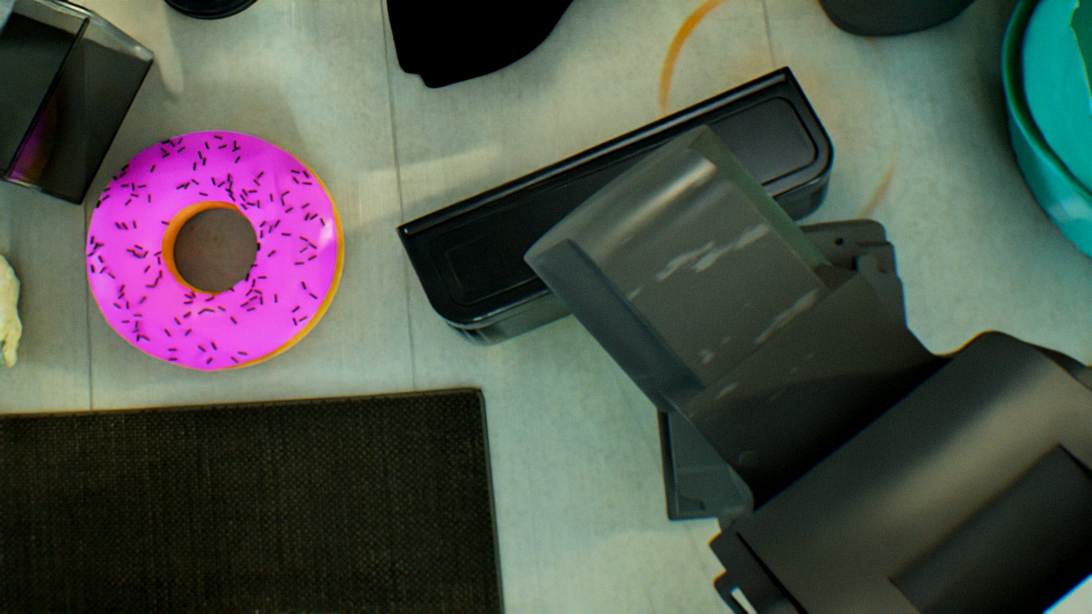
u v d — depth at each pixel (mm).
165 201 534
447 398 515
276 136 566
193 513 520
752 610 467
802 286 277
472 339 506
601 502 492
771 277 278
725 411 274
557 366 512
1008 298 483
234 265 552
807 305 276
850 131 516
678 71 539
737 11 541
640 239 282
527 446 504
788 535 230
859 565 216
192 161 534
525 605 485
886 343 273
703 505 390
